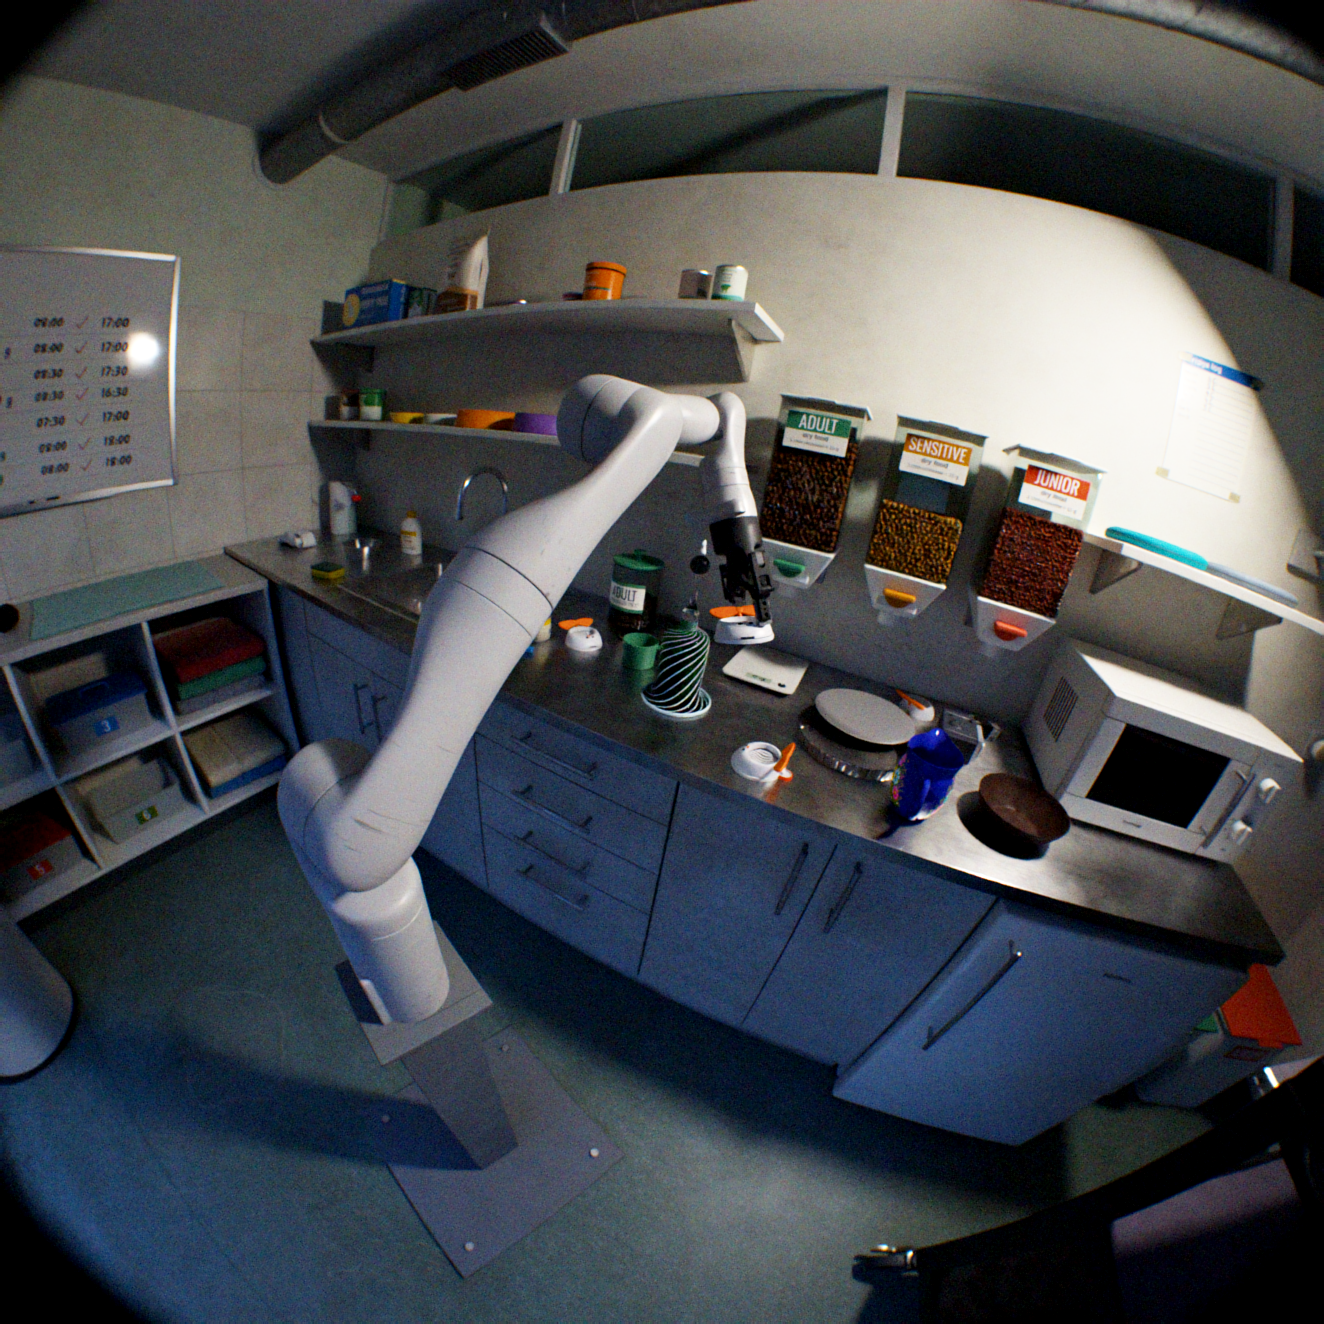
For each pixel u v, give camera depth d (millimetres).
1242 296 565
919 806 647
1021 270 790
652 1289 500
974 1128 760
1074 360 805
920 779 683
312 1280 355
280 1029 824
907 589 949
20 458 714
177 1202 362
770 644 1322
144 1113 482
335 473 1821
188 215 880
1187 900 537
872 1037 845
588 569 1504
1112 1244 229
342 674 1293
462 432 1266
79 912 804
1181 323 661
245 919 1061
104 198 625
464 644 333
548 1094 875
